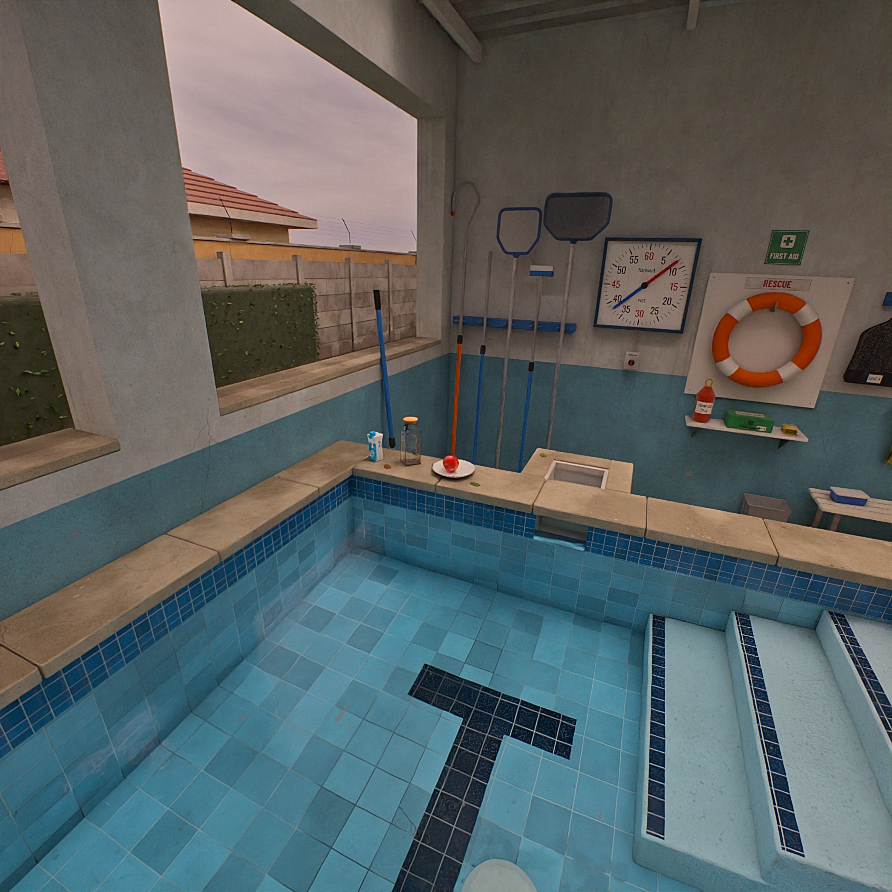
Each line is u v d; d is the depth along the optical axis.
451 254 3.616
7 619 1.238
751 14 2.534
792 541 1.725
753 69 2.610
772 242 2.839
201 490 1.794
